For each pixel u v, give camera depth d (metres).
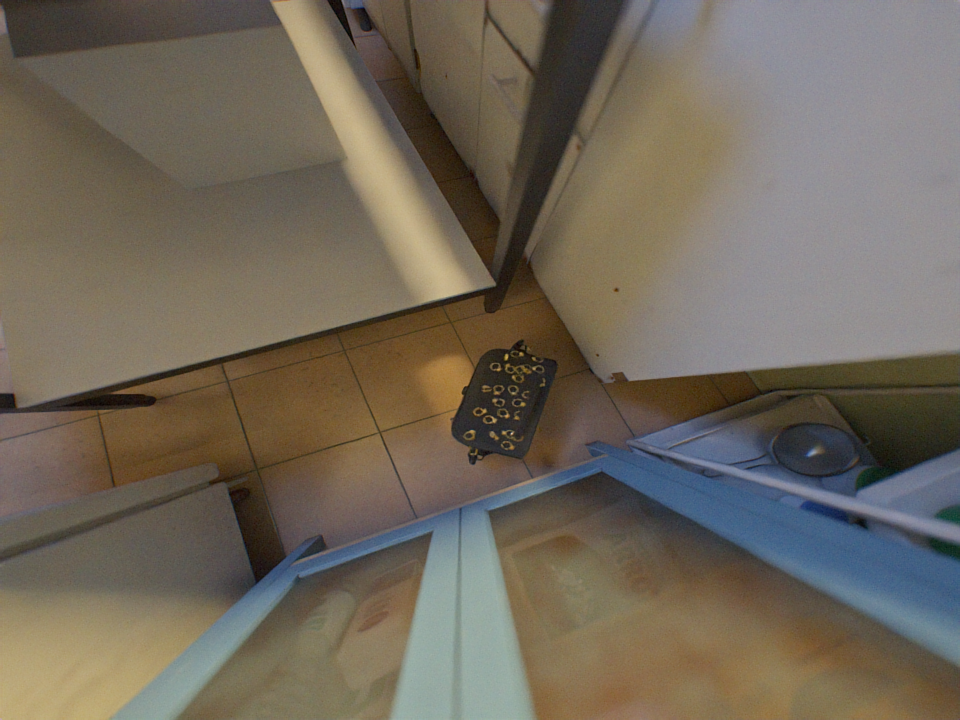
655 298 0.409
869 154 0.187
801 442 0.612
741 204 0.263
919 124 0.167
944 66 0.153
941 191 0.170
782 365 0.295
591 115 0.365
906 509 0.304
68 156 0.624
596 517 0.408
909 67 0.161
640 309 0.447
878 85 0.173
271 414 0.732
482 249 0.887
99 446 0.693
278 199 0.626
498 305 0.772
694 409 0.797
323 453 0.716
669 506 0.378
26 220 0.581
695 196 0.297
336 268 0.593
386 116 0.701
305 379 0.759
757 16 0.203
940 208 0.173
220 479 0.689
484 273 0.609
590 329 0.614
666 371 0.458
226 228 0.602
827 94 0.191
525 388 0.564
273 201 0.624
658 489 0.422
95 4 0.411
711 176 0.275
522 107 0.481
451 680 0.228
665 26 0.254
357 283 0.587
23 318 0.533
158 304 0.553
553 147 0.279
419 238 0.621
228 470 0.695
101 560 0.382
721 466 0.440
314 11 0.779
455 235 0.628
